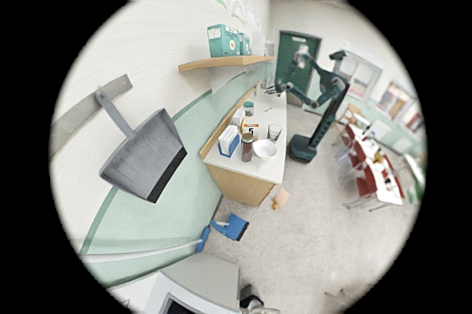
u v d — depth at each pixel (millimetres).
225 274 555
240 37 299
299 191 1323
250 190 770
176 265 431
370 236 655
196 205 705
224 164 581
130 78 151
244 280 688
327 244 813
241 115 653
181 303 188
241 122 696
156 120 263
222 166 581
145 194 249
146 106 233
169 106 318
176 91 320
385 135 1621
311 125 2267
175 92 318
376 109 1455
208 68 397
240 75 827
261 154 602
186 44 248
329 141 1923
